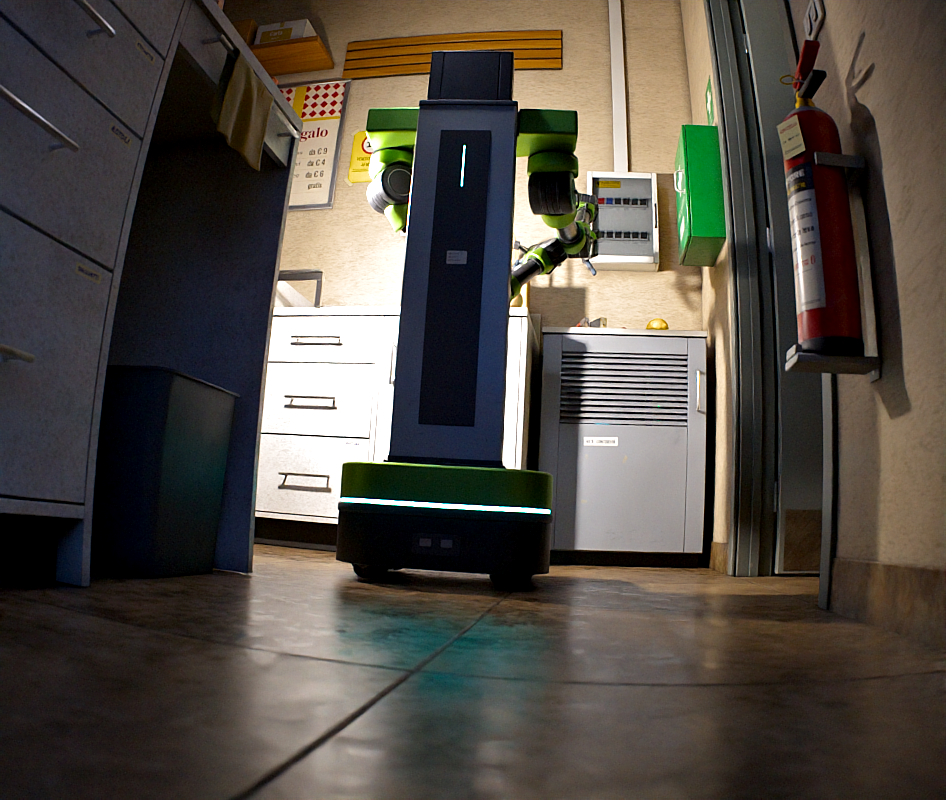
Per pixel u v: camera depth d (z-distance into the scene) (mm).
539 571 1545
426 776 371
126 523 1136
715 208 2375
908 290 886
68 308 875
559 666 717
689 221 2381
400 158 1941
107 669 504
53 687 421
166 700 453
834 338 986
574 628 995
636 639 901
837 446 1200
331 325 2603
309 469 2522
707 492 2704
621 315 3035
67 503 919
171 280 1567
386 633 871
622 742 449
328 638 798
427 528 1517
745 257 2218
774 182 2198
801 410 2064
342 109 3398
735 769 380
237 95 1203
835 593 1124
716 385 2591
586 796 347
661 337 2625
